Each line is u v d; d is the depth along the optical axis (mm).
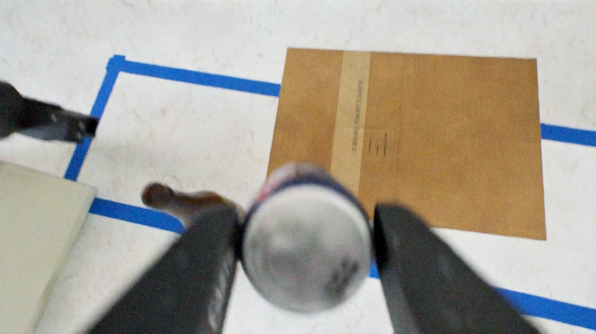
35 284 444
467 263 107
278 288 129
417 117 521
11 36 666
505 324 88
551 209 467
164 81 597
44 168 577
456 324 88
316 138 531
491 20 557
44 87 623
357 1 597
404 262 108
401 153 509
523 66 525
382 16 583
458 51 549
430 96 529
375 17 584
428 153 504
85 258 524
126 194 546
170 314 93
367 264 125
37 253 437
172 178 545
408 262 108
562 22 542
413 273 104
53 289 517
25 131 295
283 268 128
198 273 105
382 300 460
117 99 598
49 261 456
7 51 657
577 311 431
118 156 567
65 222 465
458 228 470
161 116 579
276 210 125
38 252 438
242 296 482
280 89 562
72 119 291
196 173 542
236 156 543
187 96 584
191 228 125
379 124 525
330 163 517
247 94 571
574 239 454
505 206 471
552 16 547
